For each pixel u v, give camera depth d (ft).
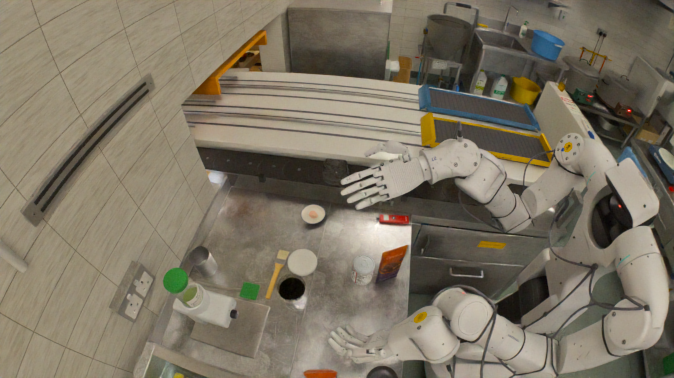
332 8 4.535
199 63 2.731
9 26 0.758
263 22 4.035
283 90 4.468
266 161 4.454
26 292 1.057
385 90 4.479
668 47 6.914
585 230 1.762
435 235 4.020
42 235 1.217
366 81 4.680
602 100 8.775
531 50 8.225
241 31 3.450
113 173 1.841
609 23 7.585
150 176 2.293
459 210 3.787
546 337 1.698
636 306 1.039
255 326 2.604
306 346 2.534
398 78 9.733
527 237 3.724
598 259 1.536
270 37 4.966
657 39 6.973
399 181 2.001
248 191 3.828
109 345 1.757
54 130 1.254
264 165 4.395
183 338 2.489
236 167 4.364
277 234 3.389
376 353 1.734
